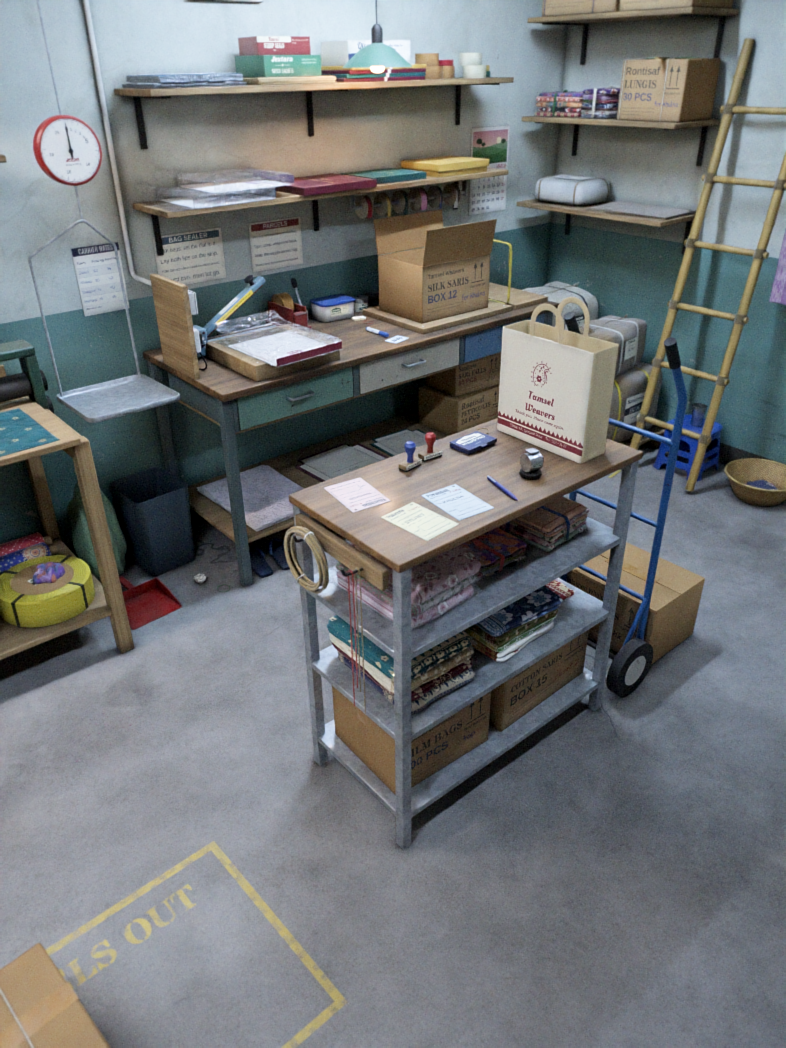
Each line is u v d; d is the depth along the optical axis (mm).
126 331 3186
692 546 3478
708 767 2394
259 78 2859
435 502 1930
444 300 3485
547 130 4230
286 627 3021
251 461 3816
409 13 3453
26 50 2616
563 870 2097
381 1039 1741
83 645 2945
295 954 1910
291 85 2923
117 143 2900
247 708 2644
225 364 3068
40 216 2829
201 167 3129
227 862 2133
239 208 2975
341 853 2153
